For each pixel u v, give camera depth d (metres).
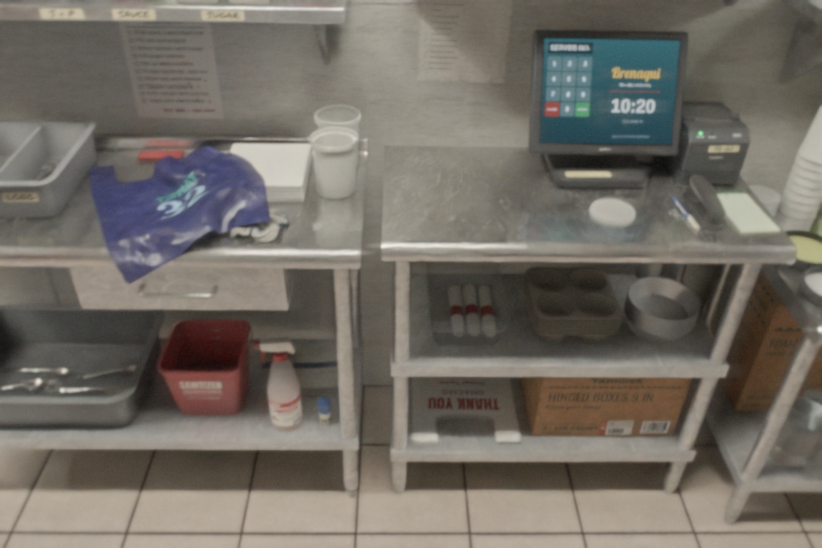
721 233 1.533
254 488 2.059
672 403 1.904
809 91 1.806
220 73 1.761
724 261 1.503
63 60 1.736
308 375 2.032
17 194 1.527
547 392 1.873
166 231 1.486
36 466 2.106
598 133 1.641
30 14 1.445
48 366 2.071
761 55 1.750
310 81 1.776
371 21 1.691
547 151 1.651
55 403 1.788
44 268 2.096
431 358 1.755
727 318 1.677
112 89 1.781
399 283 1.596
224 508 2.003
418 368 1.742
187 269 1.532
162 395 1.993
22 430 1.881
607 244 1.492
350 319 1.646
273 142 1.825
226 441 1.868
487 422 2.013
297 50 1.729
